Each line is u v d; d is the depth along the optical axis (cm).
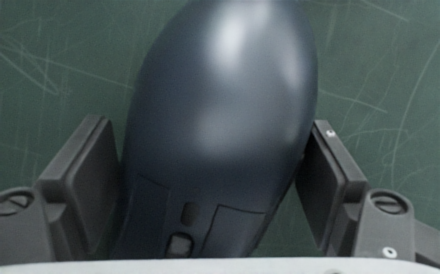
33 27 12.5
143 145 9.9
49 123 13.2
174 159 9.4
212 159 9.3
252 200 9.9
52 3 12.3
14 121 13.2
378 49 12.8
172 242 10.8
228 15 9.4
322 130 10.9
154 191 10.0
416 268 5.7
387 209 8.1
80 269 5.2
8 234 6.6
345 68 12.9
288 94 9.2
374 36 12.7
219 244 10.7
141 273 5.2
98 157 10.0
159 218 10.4
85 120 10.5
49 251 6.3
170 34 10.1
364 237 7.1
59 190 8.0
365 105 13.2
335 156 9.5
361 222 7.5
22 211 7.2
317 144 10.5
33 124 13.2
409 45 12.8
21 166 13.6
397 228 7.4
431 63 12.9
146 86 9.9
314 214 10.7
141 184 10.2
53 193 8.1
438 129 13.5
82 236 9.1
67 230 8.3
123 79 12.9
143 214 10.5
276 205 11.2
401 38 12.7
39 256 6.2
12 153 13.4
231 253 11.0
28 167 13.6
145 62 10.7
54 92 13.0
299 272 5.4
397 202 8.5
